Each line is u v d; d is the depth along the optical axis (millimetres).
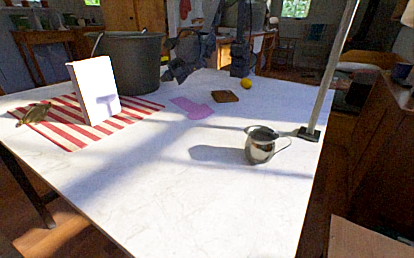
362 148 1252
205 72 1212
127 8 1992
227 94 834
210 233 320
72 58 3559
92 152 502
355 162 1304
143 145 533
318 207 1295
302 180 428
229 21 2658
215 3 745
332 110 1895
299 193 396
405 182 969
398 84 1144
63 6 3242
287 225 335
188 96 854
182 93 886
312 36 4373
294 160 487
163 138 564
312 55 4709
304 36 4630
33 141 540
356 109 1778
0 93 1763
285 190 402
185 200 377
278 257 289
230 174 441
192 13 2446
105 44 713
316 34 4322
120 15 2084
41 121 630
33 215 1209
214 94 820
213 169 455
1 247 665
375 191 1061
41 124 617
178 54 667
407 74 1216
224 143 547
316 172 1588
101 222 333
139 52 747
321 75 4216
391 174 986
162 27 2288
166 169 452
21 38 2722
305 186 413
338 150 1855
